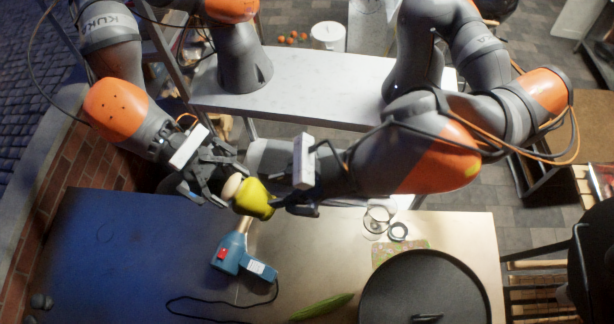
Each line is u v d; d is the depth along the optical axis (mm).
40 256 987
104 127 545
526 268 1406
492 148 512
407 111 436
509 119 492
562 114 560
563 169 1777
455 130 421
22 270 895
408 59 953
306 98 1184
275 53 1329
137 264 928
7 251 829
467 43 716
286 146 1864
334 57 1296
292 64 1286
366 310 689
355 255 918
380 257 907
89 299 869
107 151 1401
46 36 3328
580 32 2635
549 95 535
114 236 979
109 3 570
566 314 1472
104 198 1056
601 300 742
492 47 680
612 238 738
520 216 1809
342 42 2217
